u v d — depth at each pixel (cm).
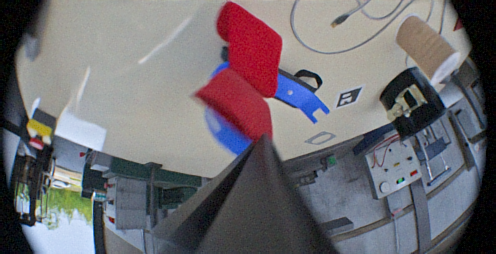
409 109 17.7
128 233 252.3
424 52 7.7
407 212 73.6
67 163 255.2
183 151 41.8
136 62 13.6
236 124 8.7
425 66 8.5
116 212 47.9
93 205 354.6
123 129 25.7
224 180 5.5
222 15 11.3
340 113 34.0
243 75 16.7
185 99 21.9
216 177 6.2
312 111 19.0
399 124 22.0
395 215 77.1
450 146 57.3
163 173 85.7
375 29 11.9
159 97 20.2
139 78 15.9
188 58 15.4
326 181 136.0
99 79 13.4
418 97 15.8
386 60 16.9
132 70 14.4
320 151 82.6
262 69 16.2
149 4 8.4
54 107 12.6
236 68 15.5
